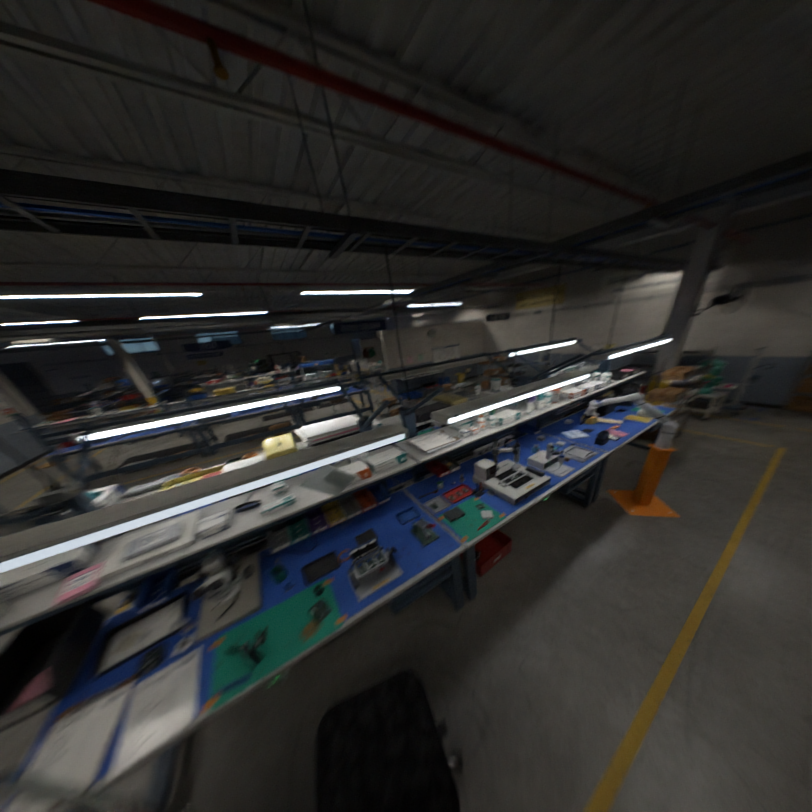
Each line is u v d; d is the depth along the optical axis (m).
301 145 2.107
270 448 1.646
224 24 1.282
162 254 4.048
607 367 3.425
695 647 1.478
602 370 3.484
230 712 1.409
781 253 3.863
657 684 1.348
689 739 1.168
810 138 2.699
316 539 1.645
